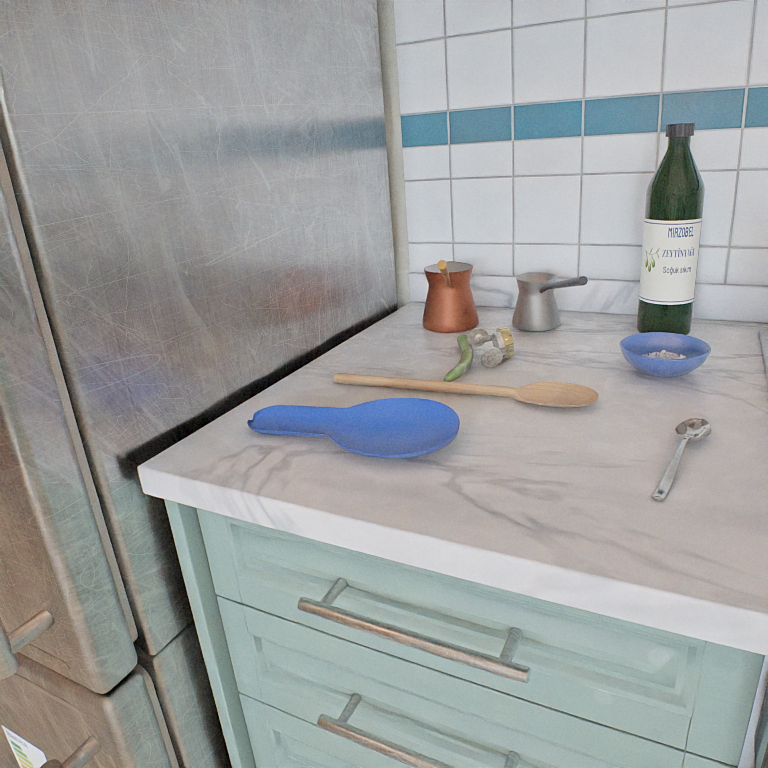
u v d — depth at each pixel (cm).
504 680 50.7
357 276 92.3
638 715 45.7
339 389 70.9
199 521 62.0
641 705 45.2
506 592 47.2
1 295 45.5
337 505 48.3
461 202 96.5
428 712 57.1
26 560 54.5
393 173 101.0
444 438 55.1
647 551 40.3
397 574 52.9
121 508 57.7
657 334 72.0
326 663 62.2
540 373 71.0
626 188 84.9
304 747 69.6
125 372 56.5
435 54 90.1
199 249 63.1
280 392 71.4
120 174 53.6
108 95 51.6
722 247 82.1
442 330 87.7
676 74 77.3
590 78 82.0
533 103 86.4
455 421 56.5
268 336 74.9
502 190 92.9
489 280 97.7
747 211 79.2
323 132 80.4
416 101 93.9
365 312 95.7
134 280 56.3
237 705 71.1
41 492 50.2
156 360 59.6
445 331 87.6
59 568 52.7
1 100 44.0
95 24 49.6
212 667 67.4
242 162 67.4
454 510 46.5
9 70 44.0
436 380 71.4
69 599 53.9
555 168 88.3
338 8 80.3
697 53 75.5
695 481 47.6
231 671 69.5
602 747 48.5
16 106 44.8
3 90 43.8
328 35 79.0
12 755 78.6
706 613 35.8
